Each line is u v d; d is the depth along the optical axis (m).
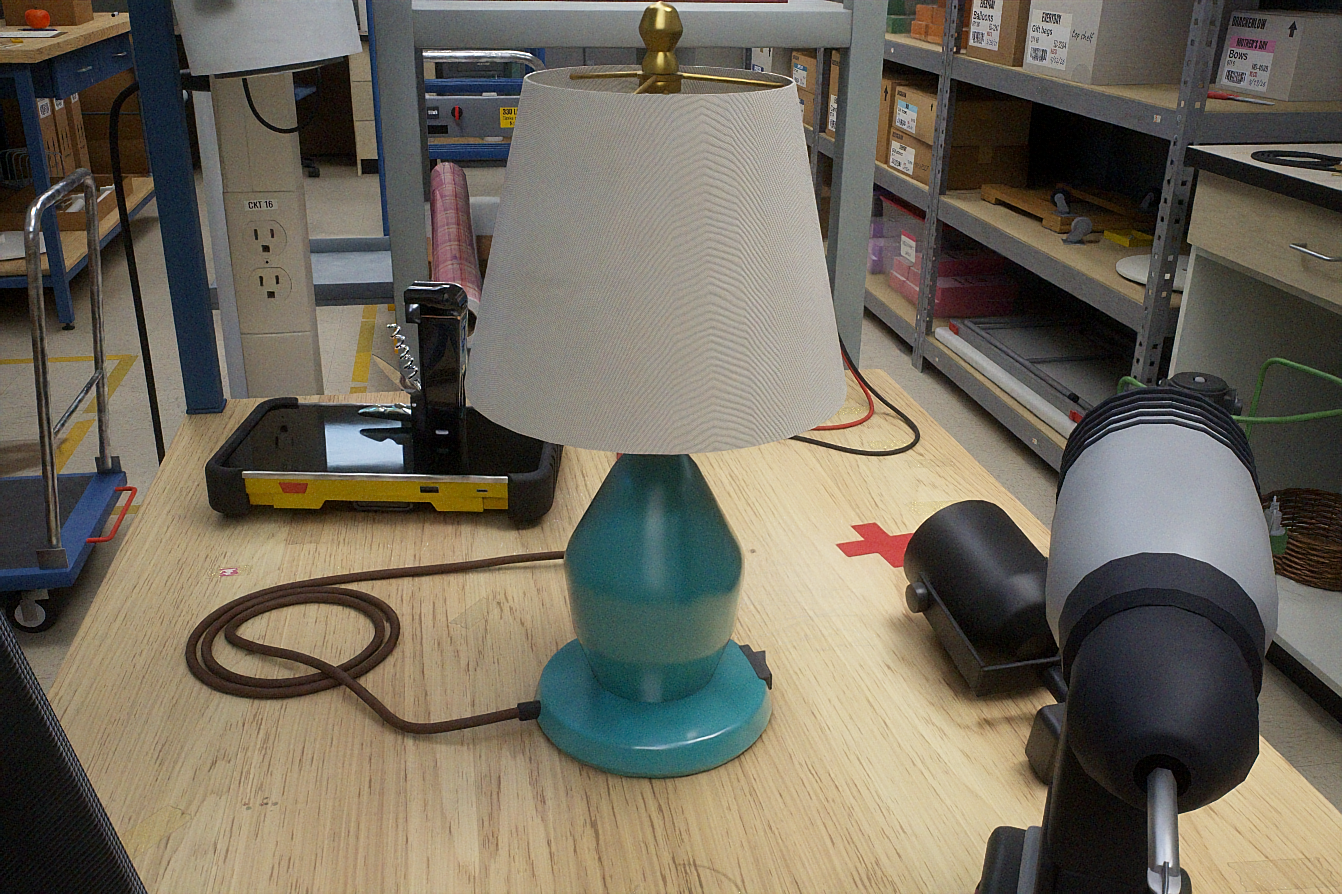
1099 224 3.191
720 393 0.471
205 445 0.915
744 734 0.578
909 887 0.500
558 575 0.738
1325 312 2.492
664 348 0.464
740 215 0.463
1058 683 0.588
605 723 0.571
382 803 0.544
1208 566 0.309
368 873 0.503
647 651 0.557
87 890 0.208
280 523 0.797
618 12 0.988
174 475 0.864
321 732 0.591
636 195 0.454
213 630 0.666
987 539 0.635
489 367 0.502
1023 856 0.436
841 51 1.054
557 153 0.464
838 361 0.522
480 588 0.722
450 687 0.628
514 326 0.486
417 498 0.789
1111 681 0.280
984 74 3.269
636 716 0.573
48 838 0.202
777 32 1.016
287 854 0.513
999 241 3.237
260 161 0.981
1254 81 2.653
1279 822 0.541
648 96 0.448
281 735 0.588
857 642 0.673
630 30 0.995
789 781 0.562
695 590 0.547
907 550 0.670
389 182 1.005
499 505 0.796
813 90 4.815
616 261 0.460
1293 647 2.170
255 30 0.447
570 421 0.475
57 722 0.198
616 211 0.457
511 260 0.487
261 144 0.977
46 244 3.987
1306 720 2.150
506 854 0.515
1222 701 0.271
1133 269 2.772
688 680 0.575
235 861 0.509
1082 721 0.285
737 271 0.466
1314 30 2.512
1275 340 2.497
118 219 4.774
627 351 0.464
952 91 3.535
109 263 4.919
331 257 2.199
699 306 0.463
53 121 5.690
